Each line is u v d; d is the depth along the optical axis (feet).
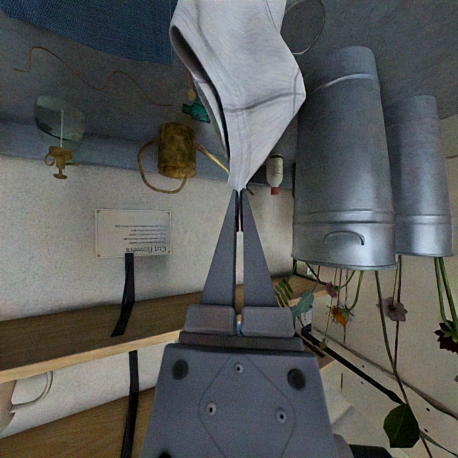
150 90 0.950
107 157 1.422
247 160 0.400
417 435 0.464
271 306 0.239
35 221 1.259
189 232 1.821
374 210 0.639
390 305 1.444
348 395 2.040
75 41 0.622
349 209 0.668
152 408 0.167
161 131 1.288
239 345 0.227
